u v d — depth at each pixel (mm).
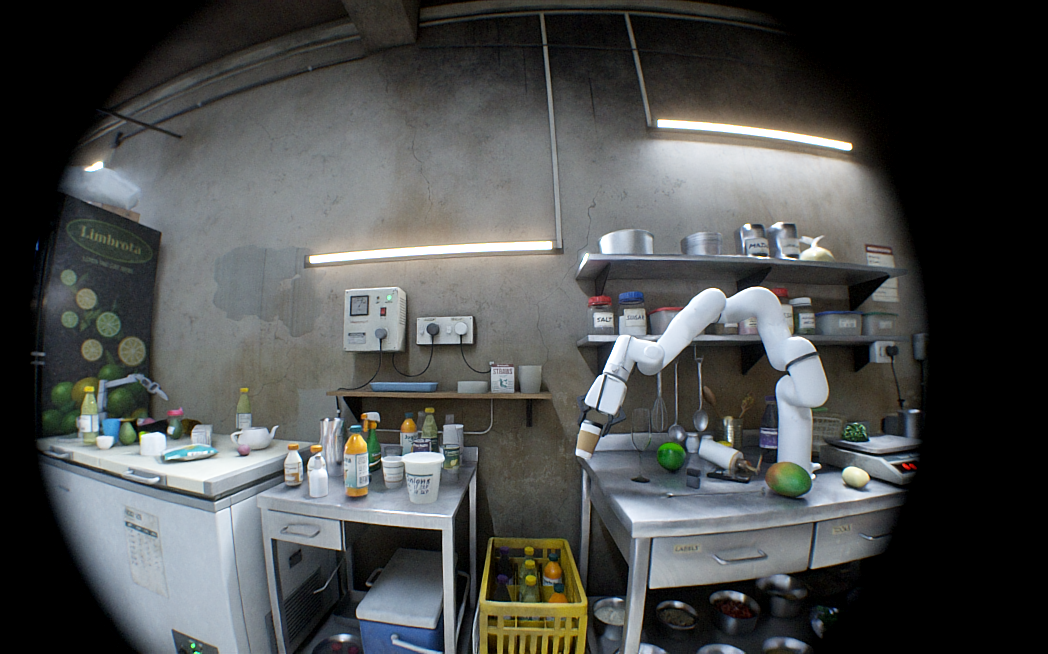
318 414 1492
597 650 968
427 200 1486
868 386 1186
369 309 1367
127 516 847
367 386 1470
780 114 1300
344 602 1268
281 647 878
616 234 1160
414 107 1527
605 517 1005
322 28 1648
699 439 1270
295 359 1522
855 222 1228
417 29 1562
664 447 974
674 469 956
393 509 860
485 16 1505
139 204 1749
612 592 1290
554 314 1389
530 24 1483
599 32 1436
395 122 1534
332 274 1522
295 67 1647
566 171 1416
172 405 1611
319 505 871
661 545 653
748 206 1307
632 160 1383
